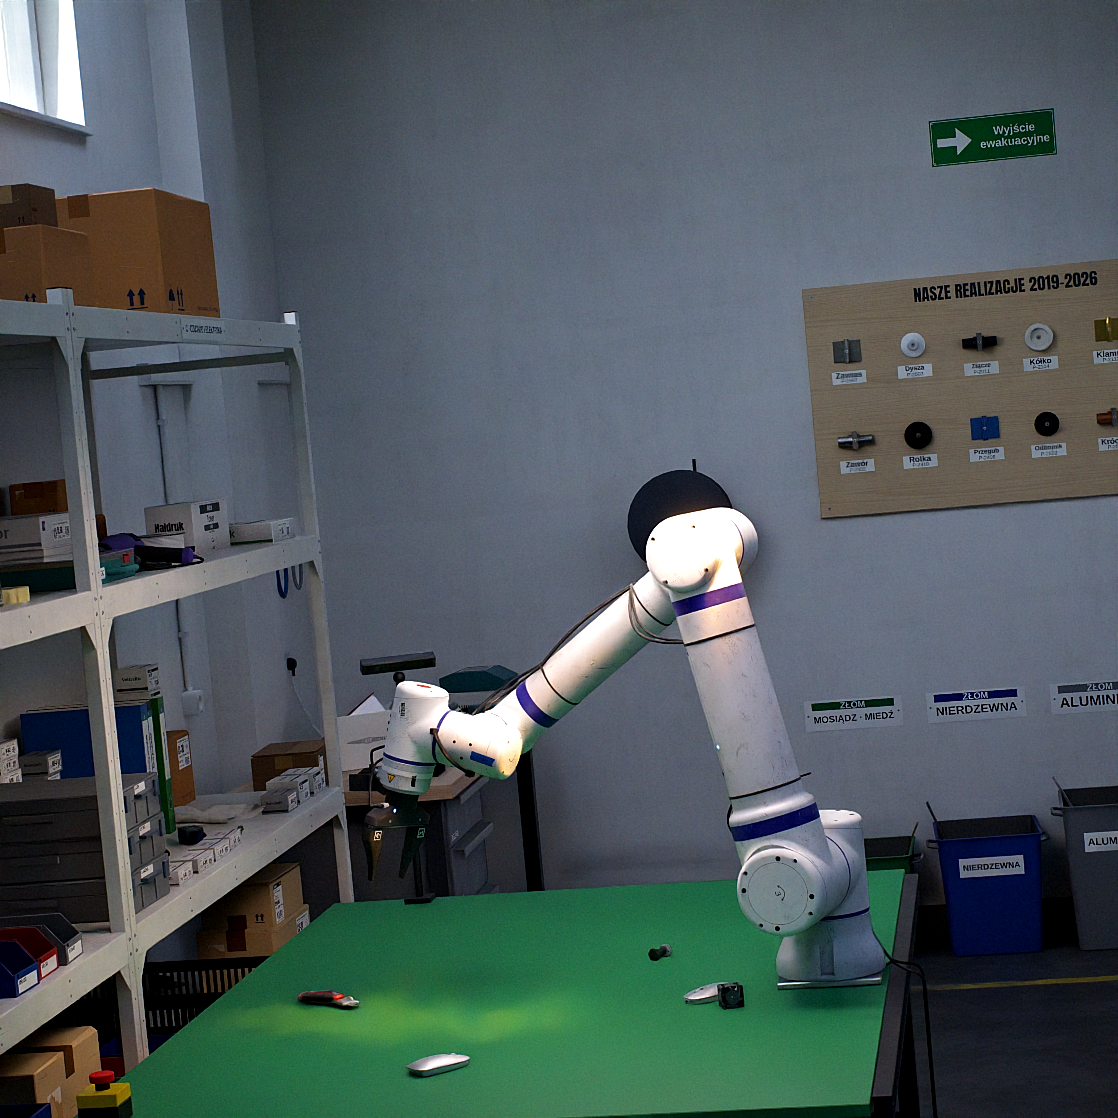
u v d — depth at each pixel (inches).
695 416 340.45
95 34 279.33
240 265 311.82
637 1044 173.99
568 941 209.99
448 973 201.92
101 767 191.99
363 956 211.44
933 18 332.59
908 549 337.56
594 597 344.01
